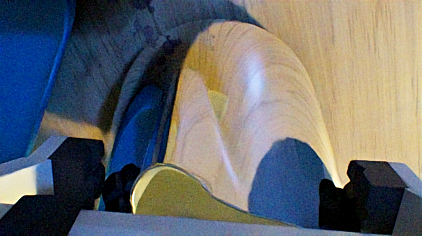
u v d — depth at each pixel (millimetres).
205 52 137
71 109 202
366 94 194
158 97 125
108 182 115
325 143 125
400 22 173
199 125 104
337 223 97
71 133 211
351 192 112
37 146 216
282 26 175
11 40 178
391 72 187
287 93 129
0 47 180
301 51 181
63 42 153
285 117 118
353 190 111
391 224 100
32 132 178
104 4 171
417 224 94
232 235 61
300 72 151
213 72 127
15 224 57
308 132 119
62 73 190
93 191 109
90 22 175
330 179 110
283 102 123
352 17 172
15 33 176
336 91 193
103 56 185
